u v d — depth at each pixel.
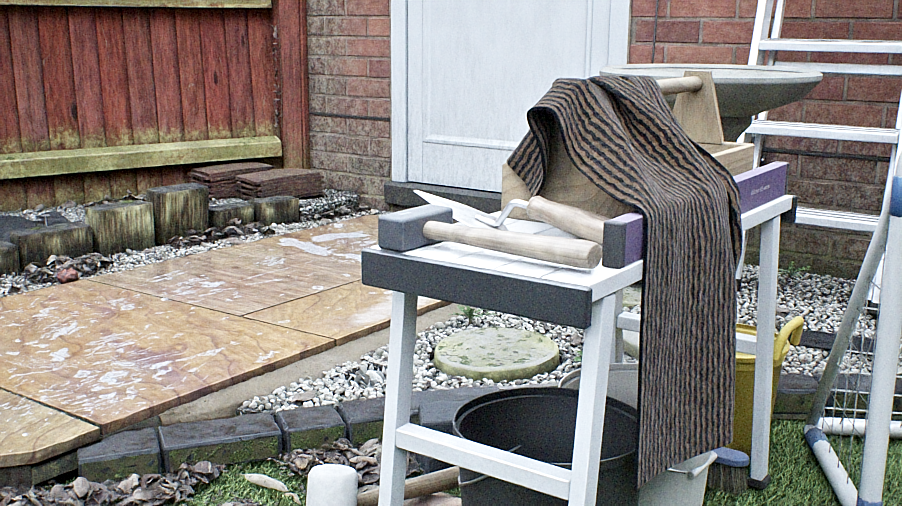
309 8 3.839
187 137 3.780
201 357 2.062
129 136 3.659
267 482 1.643
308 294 2.552
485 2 3.401
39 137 3.472
